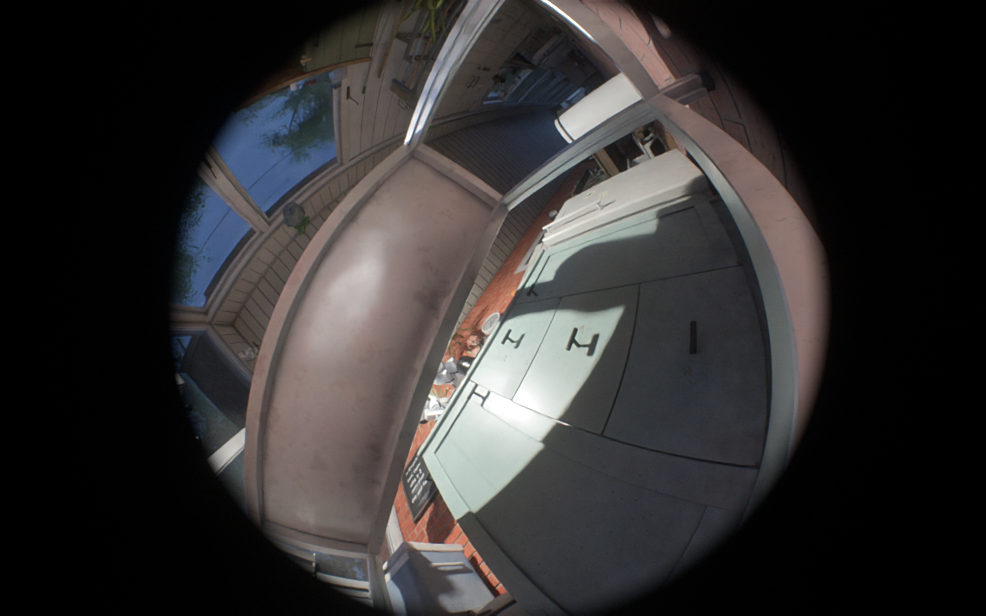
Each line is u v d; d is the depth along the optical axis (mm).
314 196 1354
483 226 552
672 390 209
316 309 299
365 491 269
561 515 185
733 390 126
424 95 252
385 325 385
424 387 380
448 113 1645
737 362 139
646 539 82
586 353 399
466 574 257
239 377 673
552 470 265
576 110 714
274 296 1299
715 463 96
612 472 191
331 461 249
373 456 311
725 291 202
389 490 279
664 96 120
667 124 130
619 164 2057
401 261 417
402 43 525
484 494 300
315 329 294
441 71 199
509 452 357
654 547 66
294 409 232
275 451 170
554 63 2021
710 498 65
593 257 626
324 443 253
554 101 4923
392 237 408
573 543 133
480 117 2948
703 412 148
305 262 263
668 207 440
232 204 460
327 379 294
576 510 179
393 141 1859
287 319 240
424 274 446
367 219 373
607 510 151
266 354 197
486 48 792
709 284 238
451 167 467
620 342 348
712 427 125
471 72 1080
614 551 92
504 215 551
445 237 484
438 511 707
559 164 369
